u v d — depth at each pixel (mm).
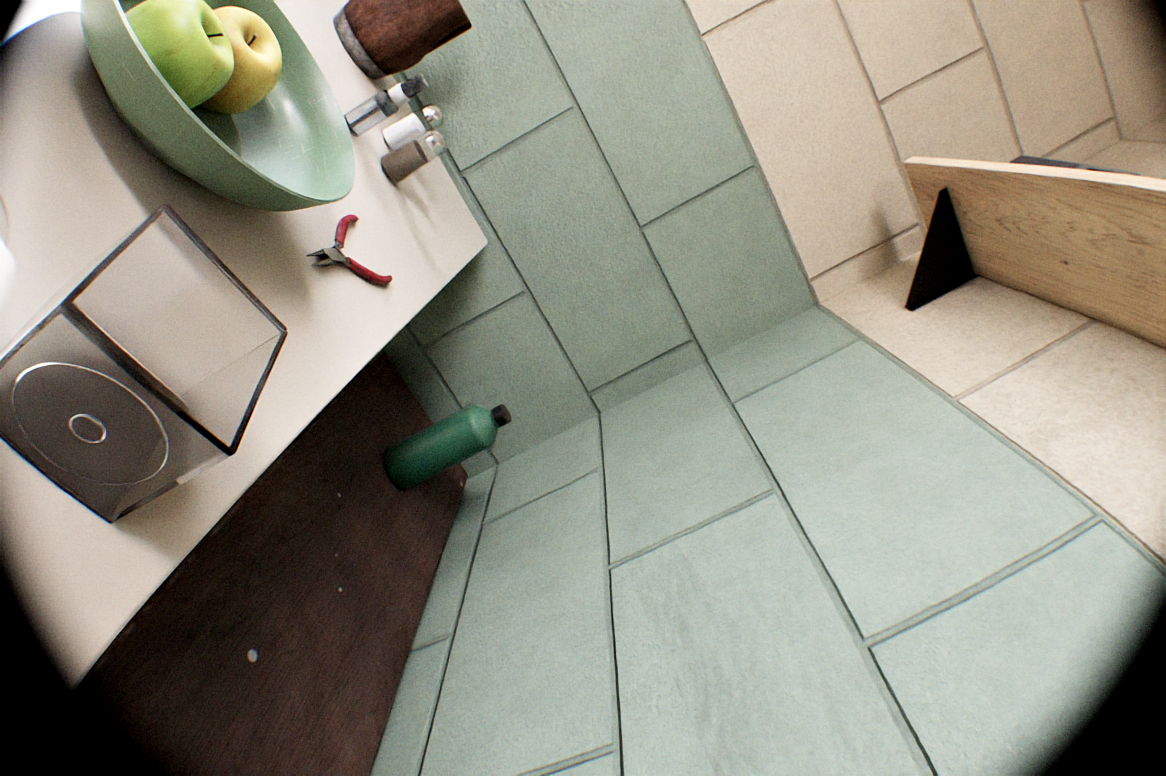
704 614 593
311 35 674
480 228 1062
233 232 368
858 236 1076
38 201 230
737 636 547
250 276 365
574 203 1051
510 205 1051
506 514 997
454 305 1103
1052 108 1007
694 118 1012
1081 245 619
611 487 906
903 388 753
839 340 951
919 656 433
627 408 1128
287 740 502
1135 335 586
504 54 978
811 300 1110
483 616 773
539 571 804
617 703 543
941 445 627
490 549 920
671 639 585
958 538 511
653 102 1004
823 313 1066
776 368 976
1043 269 714
